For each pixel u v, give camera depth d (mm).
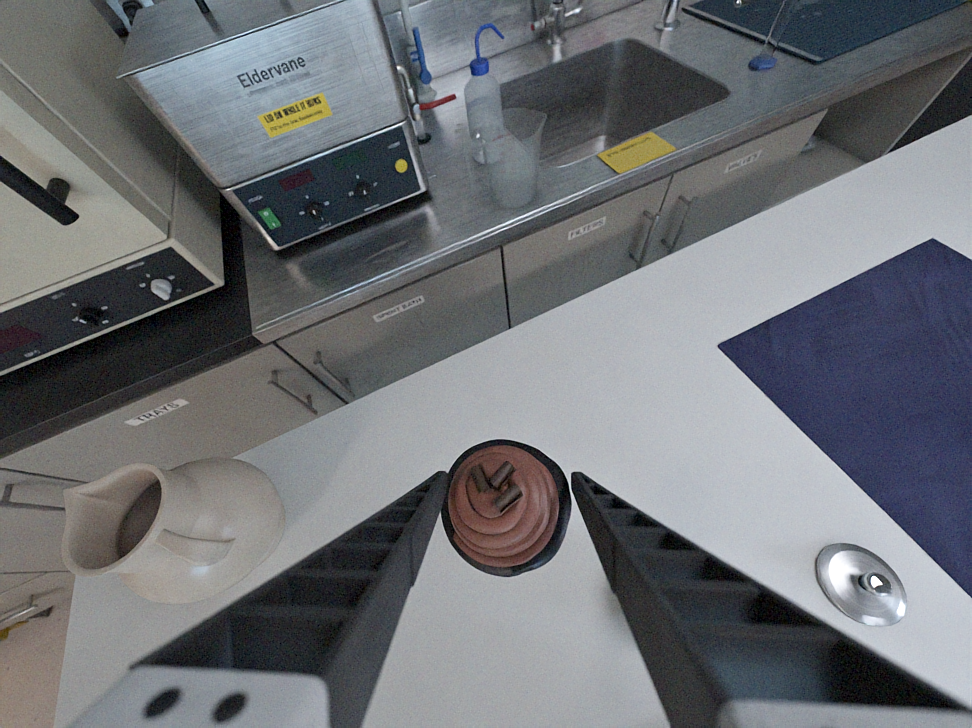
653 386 460
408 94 734
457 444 459
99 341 644
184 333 623
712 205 879
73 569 281
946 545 340
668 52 855
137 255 543
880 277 488
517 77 902
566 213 668
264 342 622
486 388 492
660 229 871
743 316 490
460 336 891
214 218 711
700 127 698
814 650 66
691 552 96
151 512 390
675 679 68
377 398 509
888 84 989
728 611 80
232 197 573
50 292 535
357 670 71
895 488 368
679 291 525
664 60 860
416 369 930
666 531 108
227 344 596
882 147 1053
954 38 721
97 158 464
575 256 822
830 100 712
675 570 95
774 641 66
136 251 541
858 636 319
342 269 645
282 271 666
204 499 338
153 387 603
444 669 349
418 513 125
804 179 1102
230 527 342
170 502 305
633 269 968
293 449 489
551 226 715
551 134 1053
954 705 52
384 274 621
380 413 497
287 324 611
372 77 522
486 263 723
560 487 169
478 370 508
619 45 933
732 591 80
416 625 370
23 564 916
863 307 470
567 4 951
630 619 93
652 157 671
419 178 671
